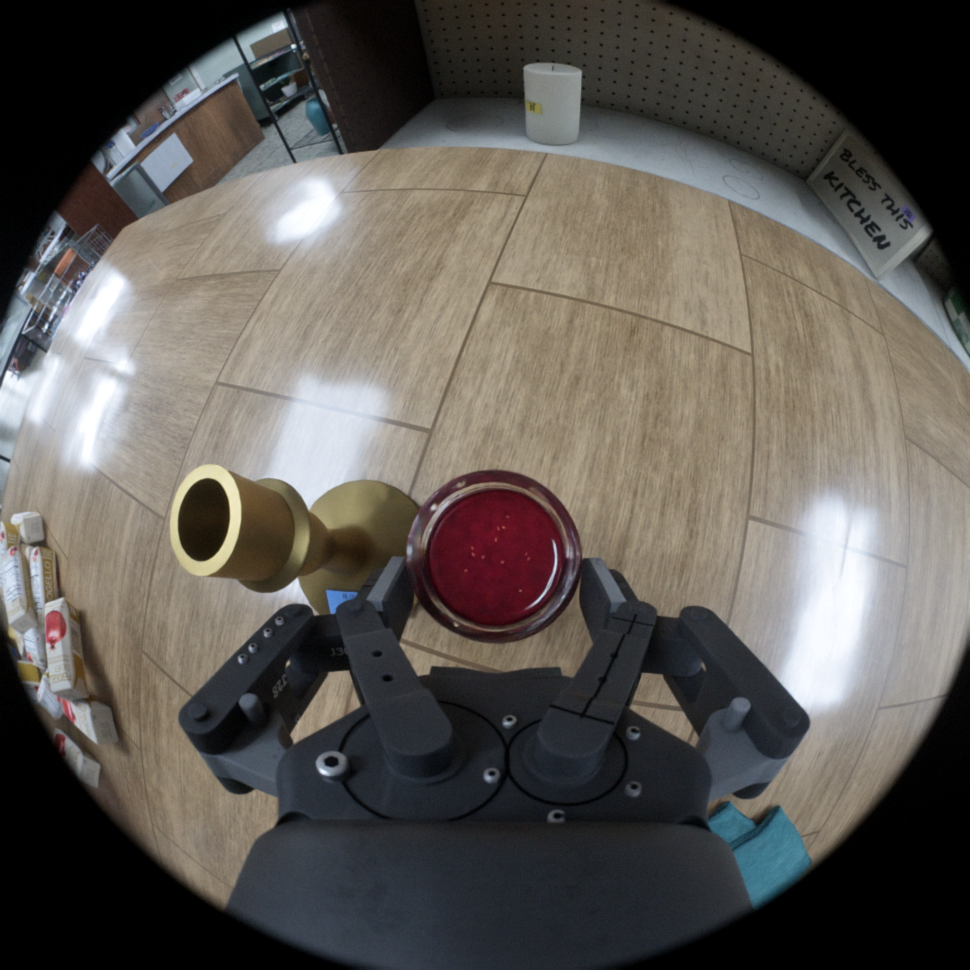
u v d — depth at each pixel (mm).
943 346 218
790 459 210
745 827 137
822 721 157
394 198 305
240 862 153
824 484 203
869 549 185
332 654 101
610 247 265
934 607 155
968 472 176
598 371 236
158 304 316
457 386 241
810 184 344
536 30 282
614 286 254
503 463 226
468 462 228
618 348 240
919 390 209
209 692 62
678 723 177
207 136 1581
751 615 189
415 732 55
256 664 76
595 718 57
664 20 191
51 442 296
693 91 312
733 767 51
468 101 442
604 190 287
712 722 65
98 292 380
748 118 309
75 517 253
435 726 57
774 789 149
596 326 245
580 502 216
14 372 2068
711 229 268
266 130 2280
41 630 183
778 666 177
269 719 67
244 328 277
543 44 310
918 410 204
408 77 368
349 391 248
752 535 201
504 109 421
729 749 56
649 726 62
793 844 116
